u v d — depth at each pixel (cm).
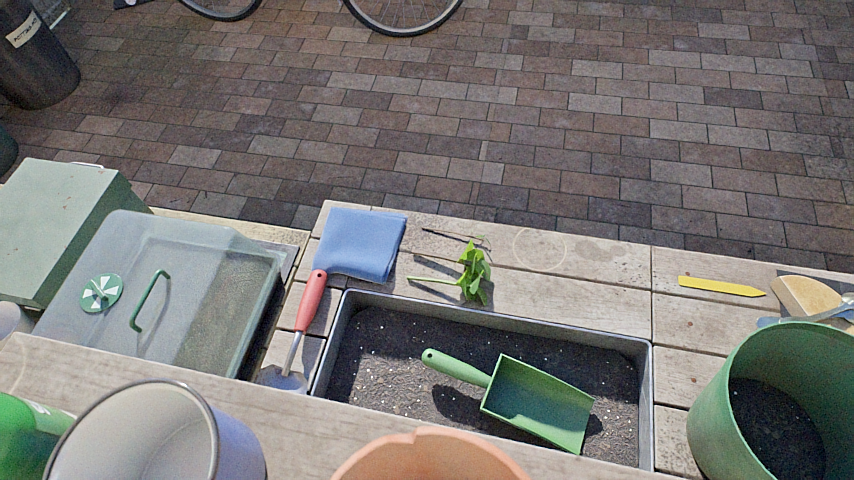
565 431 74.6
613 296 79.7
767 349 61.4
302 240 102.1
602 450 73.3
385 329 85.9
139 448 30.4
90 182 95.9
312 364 77.9
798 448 62.8
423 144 216.8
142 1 291.6
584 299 79.9
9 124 246.4
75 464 25.8
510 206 195.9
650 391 71.8
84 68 265.2
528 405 77.0
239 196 209.9
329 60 251.7
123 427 28.4
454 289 82.7
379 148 218.0
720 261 81.4
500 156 209.8
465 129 219.4
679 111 214.9
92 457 27.0
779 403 65.6
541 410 76.5
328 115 231.0
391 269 85.6
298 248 100.8
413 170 209.6
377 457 22.3
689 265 81.4
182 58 262.6
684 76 225.5
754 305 77.1
